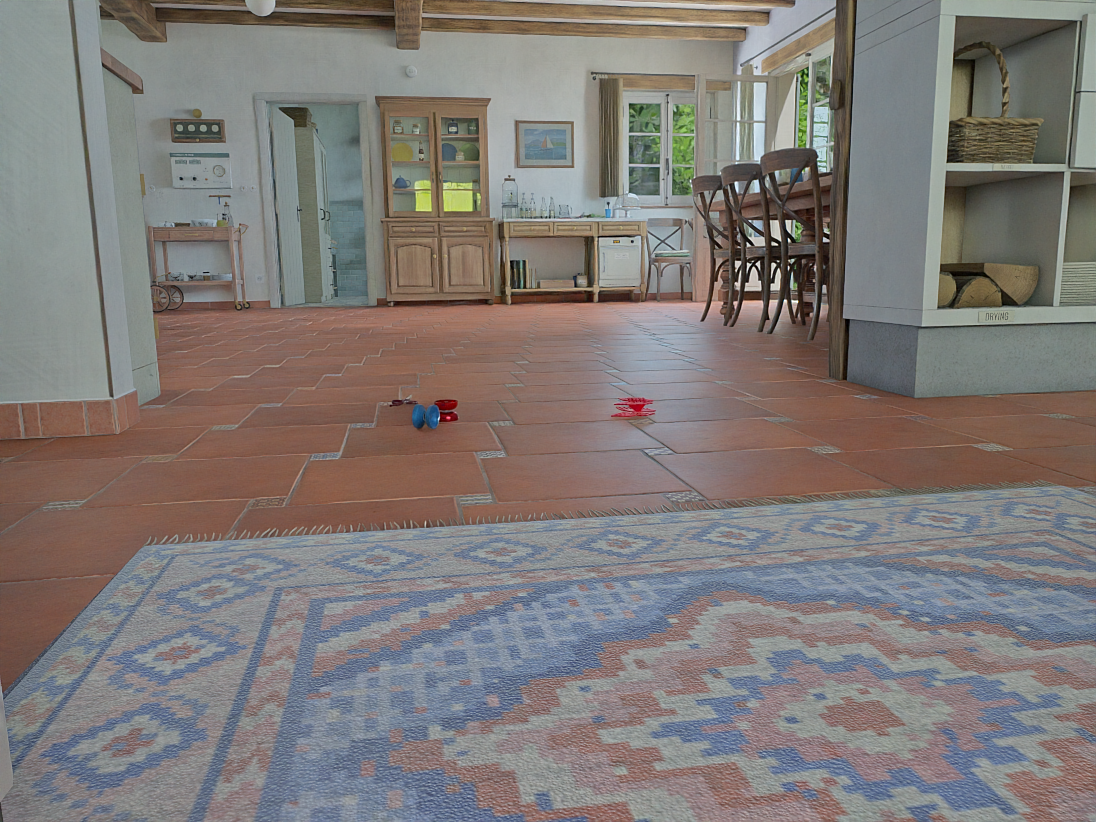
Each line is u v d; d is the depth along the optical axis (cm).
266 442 172.9
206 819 52.6
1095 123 208.1
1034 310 215.8
